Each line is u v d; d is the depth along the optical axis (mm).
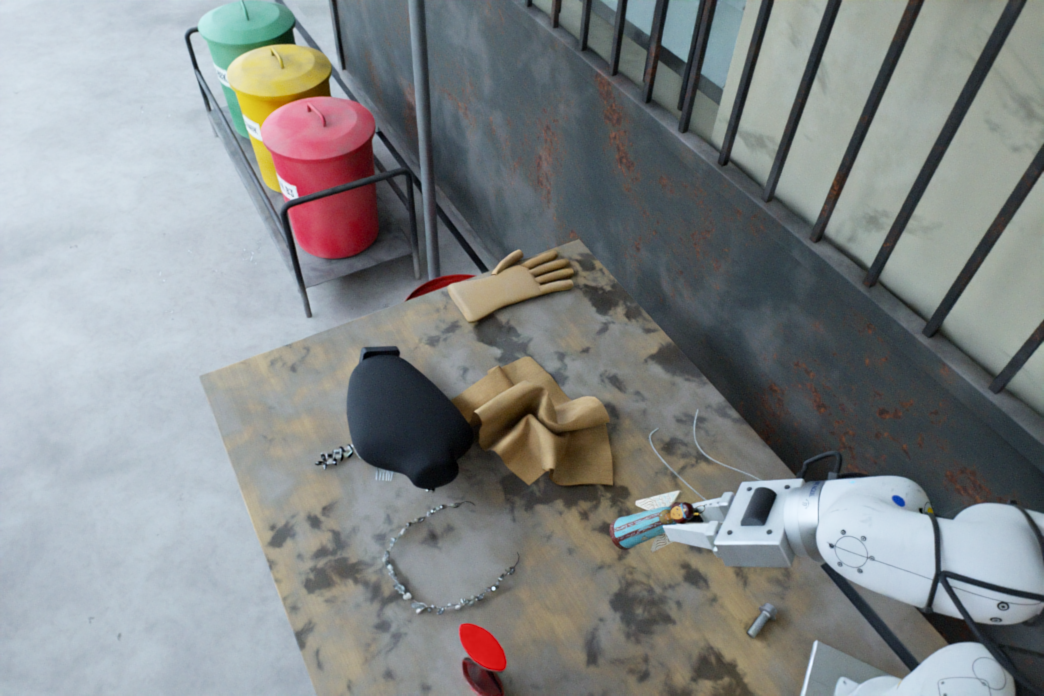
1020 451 1019
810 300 1301
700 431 1272
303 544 1109
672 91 1621
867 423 1284
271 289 2579
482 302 1429
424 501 1165
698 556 1120
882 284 1240
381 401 1148
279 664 1758
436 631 1031
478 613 1050
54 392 2254
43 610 1817
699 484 1203
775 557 715
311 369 1329
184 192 2913
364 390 1168
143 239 2724
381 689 978
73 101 3314
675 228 1578
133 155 3062
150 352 2373
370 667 996
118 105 3304
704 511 819
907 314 1137
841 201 1254
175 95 3374
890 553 604
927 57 1031
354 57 3163
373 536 1122
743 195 1330
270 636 1800
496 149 2229
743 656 1024
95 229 2751
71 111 3260
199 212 2837
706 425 1281
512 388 1188
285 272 2637
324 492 1168
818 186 1287
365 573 1083
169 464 2105
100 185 2924
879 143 1149
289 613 1039
